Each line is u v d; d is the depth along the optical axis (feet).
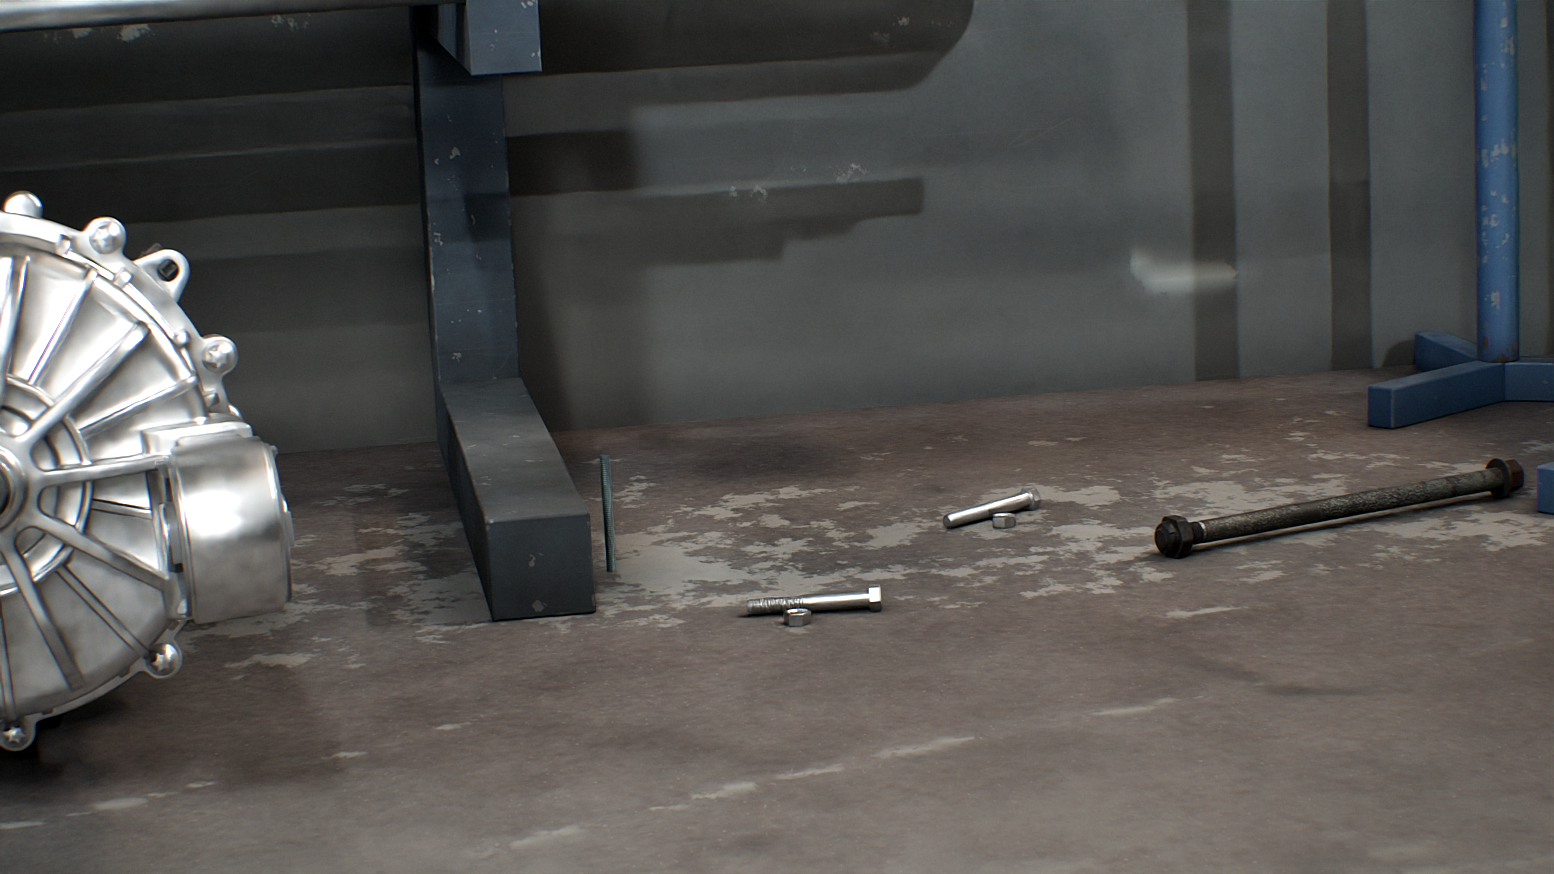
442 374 7.055
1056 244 7.556
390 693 5.153
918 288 7.517
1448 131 7.678
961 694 4.987
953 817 4.361
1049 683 5.025
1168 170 7.570
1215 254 7.633
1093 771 4.541
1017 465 6.772
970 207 7.500
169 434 4.403
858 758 4.665
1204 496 6.368
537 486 5.842
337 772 4.714
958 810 4.391
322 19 7.141
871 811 4.406
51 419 4.336
